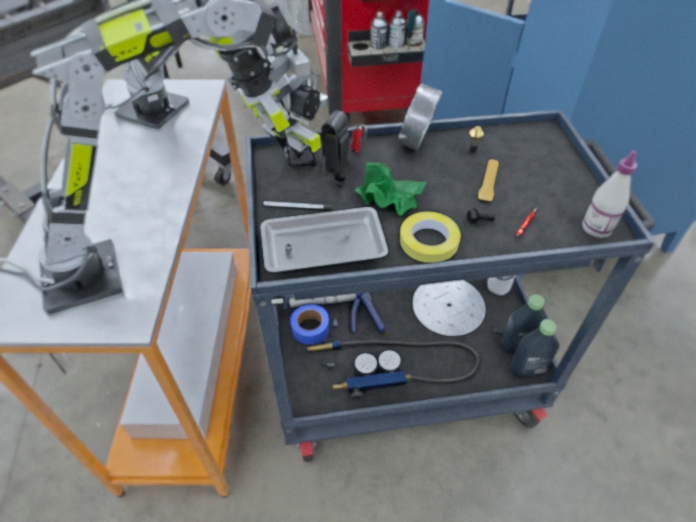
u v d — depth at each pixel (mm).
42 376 1879
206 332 1704
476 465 1680
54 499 1609
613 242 1125
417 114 1214
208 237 2321
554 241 1127
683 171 1883
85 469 1668
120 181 1257
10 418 1776
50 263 972
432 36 2002
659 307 2084
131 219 1175
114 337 975
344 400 1532
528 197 1216
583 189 1234
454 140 1354
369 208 1143
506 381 1573
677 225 2127
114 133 1380
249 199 1176
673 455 1702
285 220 1119
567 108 1585
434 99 1218
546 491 1629
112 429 1753
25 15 1682
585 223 1139
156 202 1211
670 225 2116
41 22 1826
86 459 1385
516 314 1535
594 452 1708
